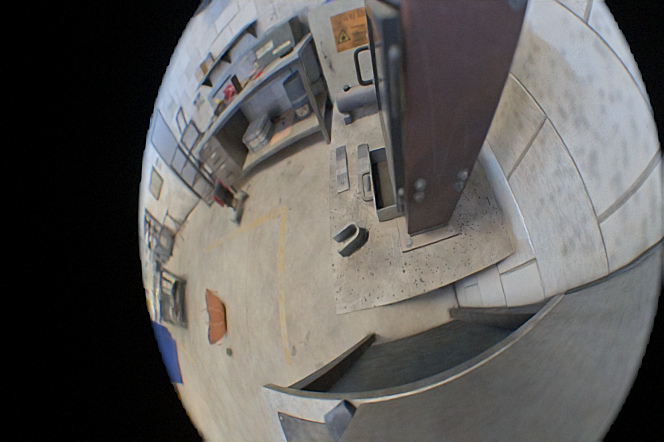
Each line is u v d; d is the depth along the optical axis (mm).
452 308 1007
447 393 154
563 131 181
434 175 220
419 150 175
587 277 156
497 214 401
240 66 789
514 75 261
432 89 118
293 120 1456
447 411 119
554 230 251
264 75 734
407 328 991
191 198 1326
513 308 378
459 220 399
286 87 1099
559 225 234
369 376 393
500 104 345
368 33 213
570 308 148
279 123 1478
